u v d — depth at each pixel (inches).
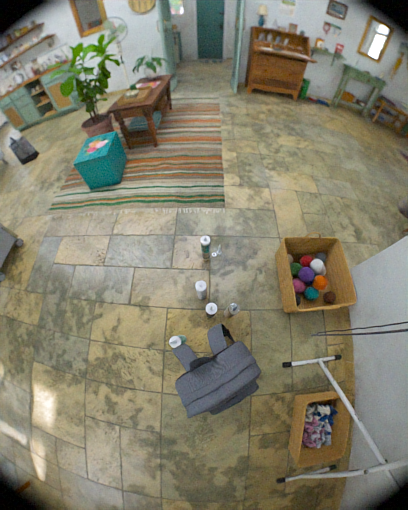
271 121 71.09
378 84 61.82
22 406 25.78
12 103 66.97
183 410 29.21
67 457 22.00
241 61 78.93
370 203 50.78
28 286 39.39
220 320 36.72
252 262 41.93
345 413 23.29
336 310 36.63
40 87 68.07
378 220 47.70
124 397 29.89
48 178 58.29
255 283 39.86
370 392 22.34
